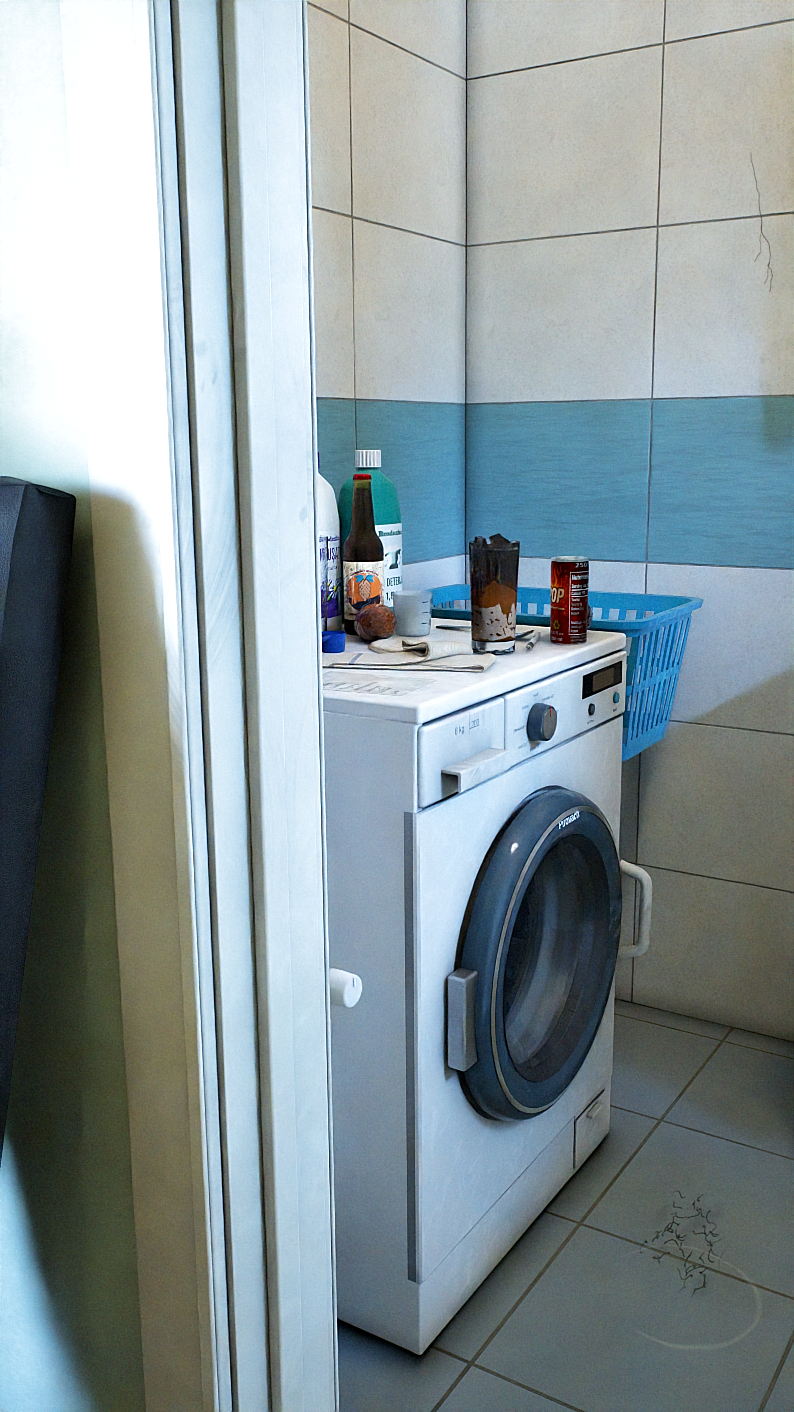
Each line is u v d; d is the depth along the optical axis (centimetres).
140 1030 77.2
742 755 229.8
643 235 221.8
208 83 65.6
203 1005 74.1
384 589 193.9
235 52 65.7
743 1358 154.4
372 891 143.6
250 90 66.8
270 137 70.3
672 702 221.2
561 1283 168.4
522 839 154.3
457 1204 156.9
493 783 152.9
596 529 237.0
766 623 222.9
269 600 72.9
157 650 70.4
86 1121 83.8
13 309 73.4
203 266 66.7
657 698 213.3
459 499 249.0
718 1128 205.9
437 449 239.7
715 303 217.3
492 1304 164.4
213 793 72.1
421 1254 150.1
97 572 71.9
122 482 69.5
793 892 229.6
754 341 214.9
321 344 204.7
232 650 72.2
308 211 74.7
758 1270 170.7
